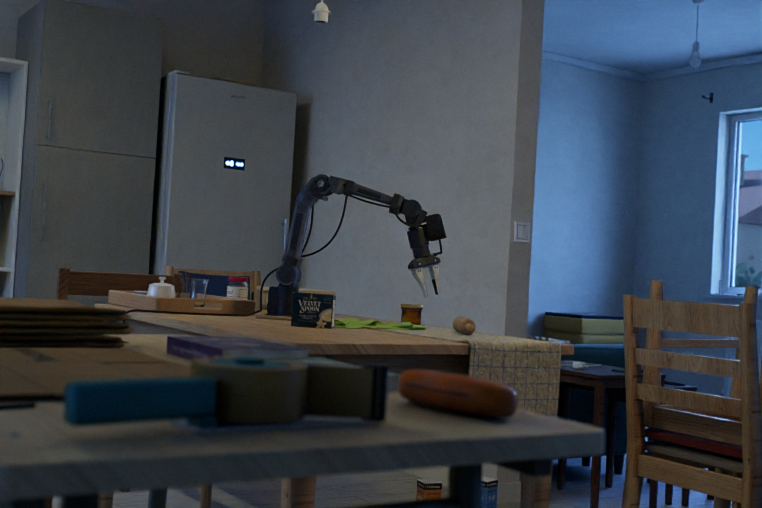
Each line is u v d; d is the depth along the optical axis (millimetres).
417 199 4514
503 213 3995
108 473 701
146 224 4982
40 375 1098
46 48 4701
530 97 4007
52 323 1487
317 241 5277
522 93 3983
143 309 2924
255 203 5205
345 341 2124
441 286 4319
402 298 4567
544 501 2437
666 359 2689
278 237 5282
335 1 5272
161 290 3043
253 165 5196
